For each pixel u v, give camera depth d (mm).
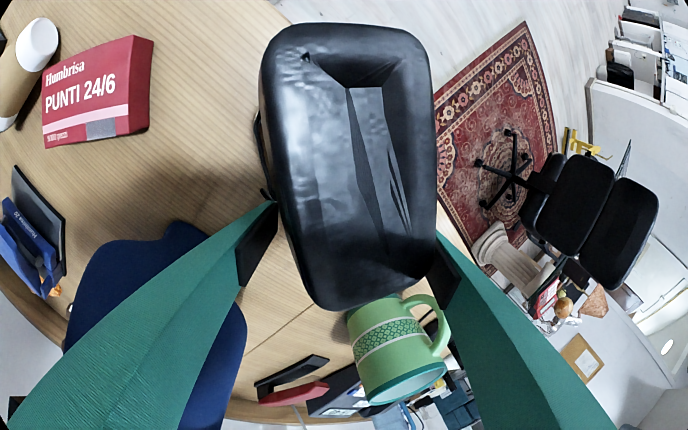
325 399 313
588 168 635
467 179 1372
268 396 281
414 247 58
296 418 399
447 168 1284
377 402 190
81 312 59
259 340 249
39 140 58
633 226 385
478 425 1021
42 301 107
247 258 52
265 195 137
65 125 59
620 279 406
